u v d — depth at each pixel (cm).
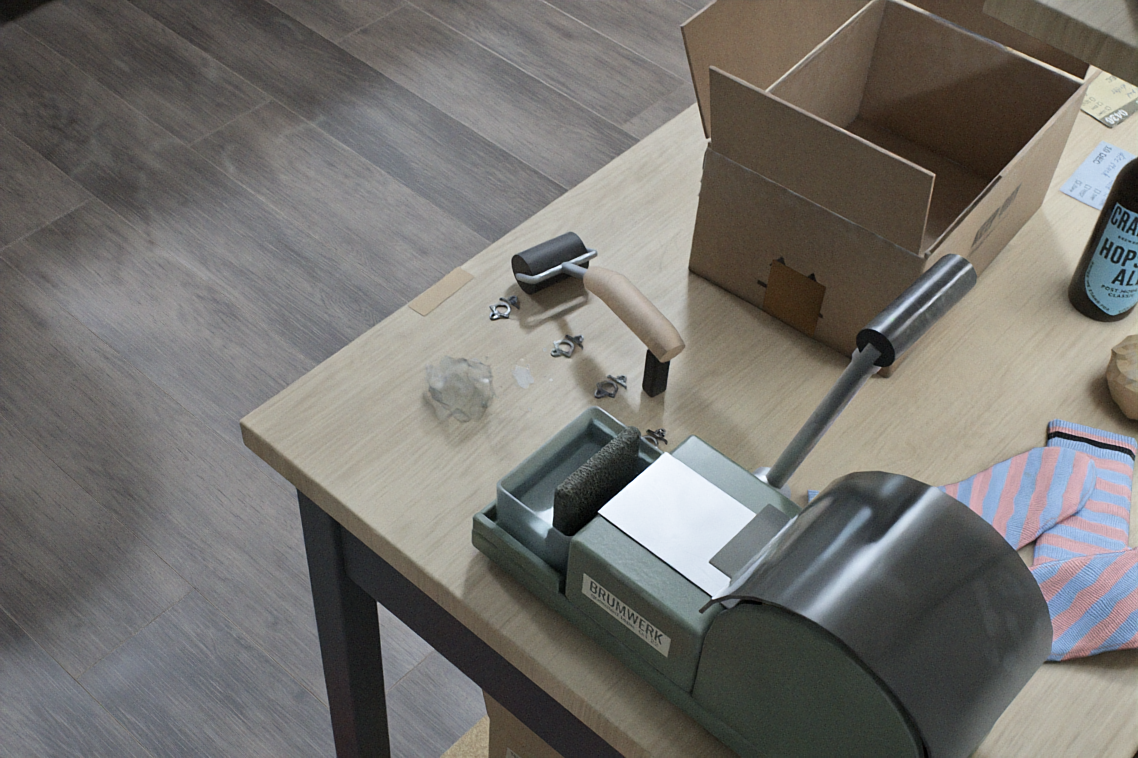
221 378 224.6
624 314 109.1
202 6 286.8
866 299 110.8
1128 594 98.1
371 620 128.4
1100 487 107.6
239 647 194.3
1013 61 121.8
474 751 170.8
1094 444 110.3
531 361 114.2
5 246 241.1
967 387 114.6
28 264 238.6
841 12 121.1
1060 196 130.0
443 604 102.0
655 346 107.3
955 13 123.0
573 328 116.7
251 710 188.3
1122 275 115.6
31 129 260.5
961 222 101.0
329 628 127.7
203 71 273.5
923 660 80.5
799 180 107.0
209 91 269.8
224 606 198.3
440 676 192.8
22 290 234.8
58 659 191.8
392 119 267.0
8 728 185.1
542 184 257.3
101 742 184.5
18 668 190.7
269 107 267.6
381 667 135.5
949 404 113.3
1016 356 117.0
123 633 194.8
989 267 123.6
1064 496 105.8
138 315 232.4
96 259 240.1
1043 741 94.7
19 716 186.3
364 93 271.5
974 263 118.4
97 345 227.9
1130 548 100.8
